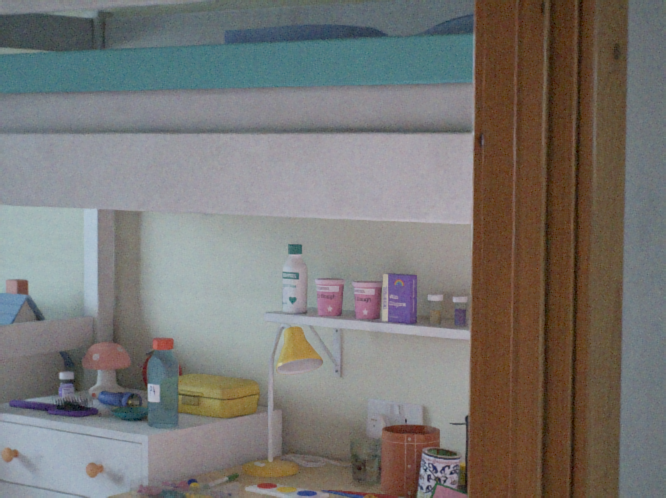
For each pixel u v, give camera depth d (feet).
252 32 8.262
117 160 8.676
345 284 11.812
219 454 11.502
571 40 4.850
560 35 4.872
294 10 11.754
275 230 12.196
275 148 7.998
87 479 11.281
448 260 11.248
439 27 7.997
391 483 10.508
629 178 5.175
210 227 12.599
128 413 11.414
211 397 11.633
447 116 7.470
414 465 10.448
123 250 13.196
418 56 7.449
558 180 4.899
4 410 11.898
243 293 12.421
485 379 5.092
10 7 9.143
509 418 5.044
